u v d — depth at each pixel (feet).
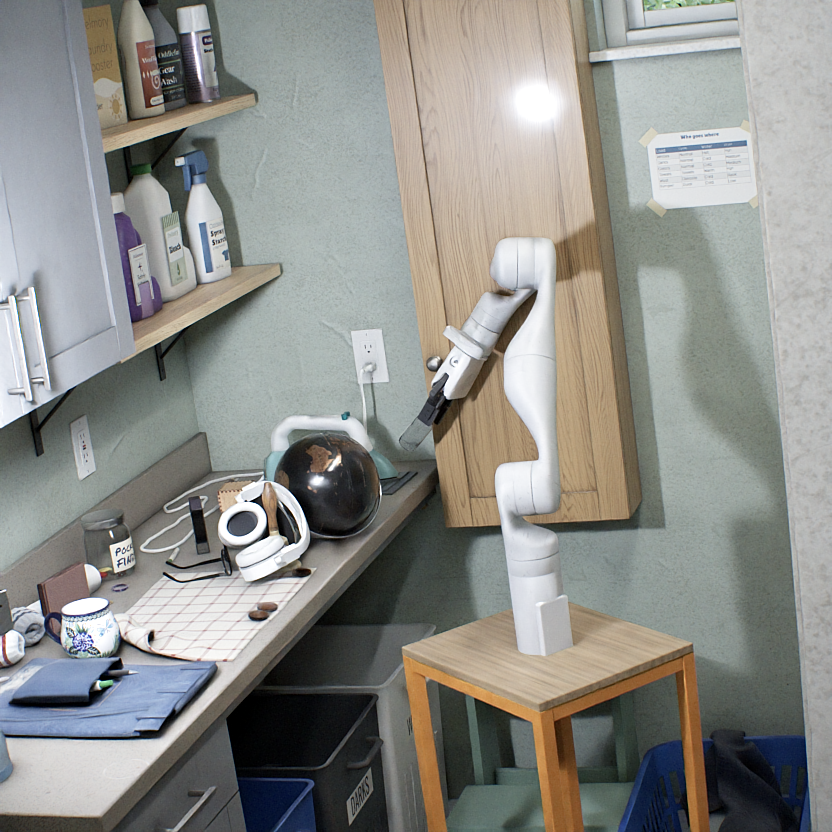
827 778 5.191
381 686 12.681
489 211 12.564
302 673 14.134
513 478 10.779
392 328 13.453
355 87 13.079
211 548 12.202
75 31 10.350
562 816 10.458
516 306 12.393
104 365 10.497
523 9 12.151
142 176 12.412
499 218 12.557
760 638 13.256
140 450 13.154
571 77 12.151
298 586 11.186
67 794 8.657
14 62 9.743
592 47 12.541
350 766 11.856
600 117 12.648
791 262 4.862
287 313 13.651
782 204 4.830
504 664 10.906
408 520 13.041
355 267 13.415
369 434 13.708
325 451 11.796
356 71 13.047
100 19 11.814
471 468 13.062
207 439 14.088
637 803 12.662
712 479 13.065
